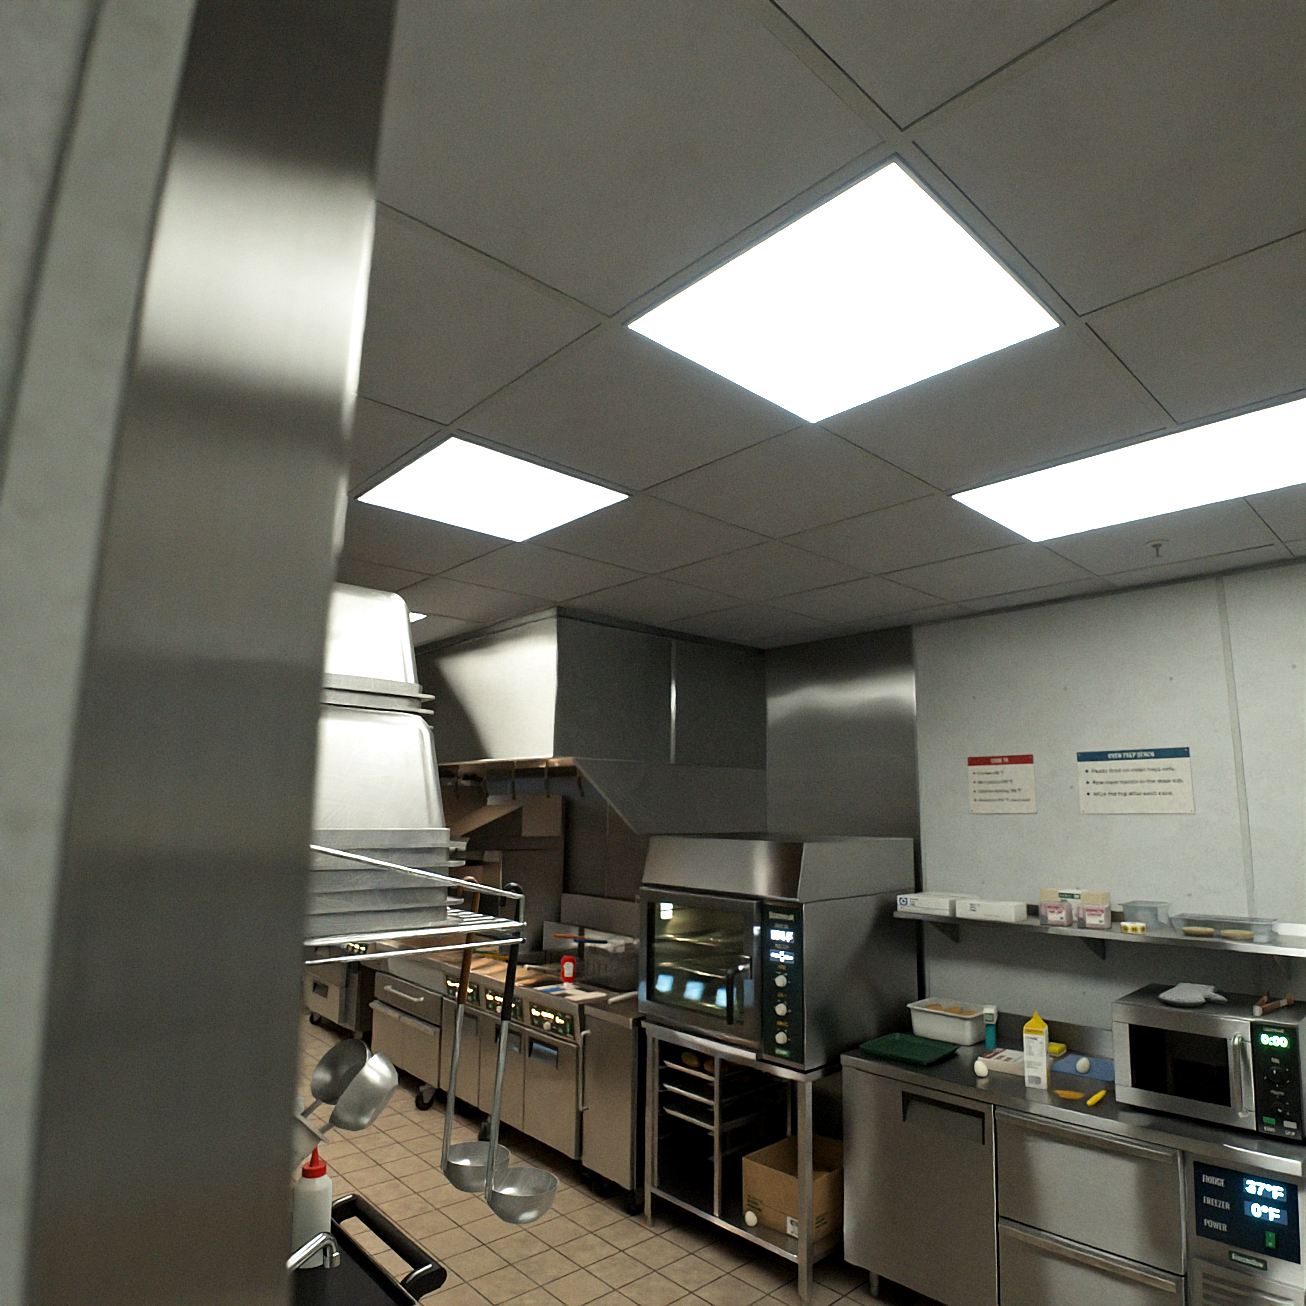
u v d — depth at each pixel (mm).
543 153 1121
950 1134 2784
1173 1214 2264
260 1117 182
